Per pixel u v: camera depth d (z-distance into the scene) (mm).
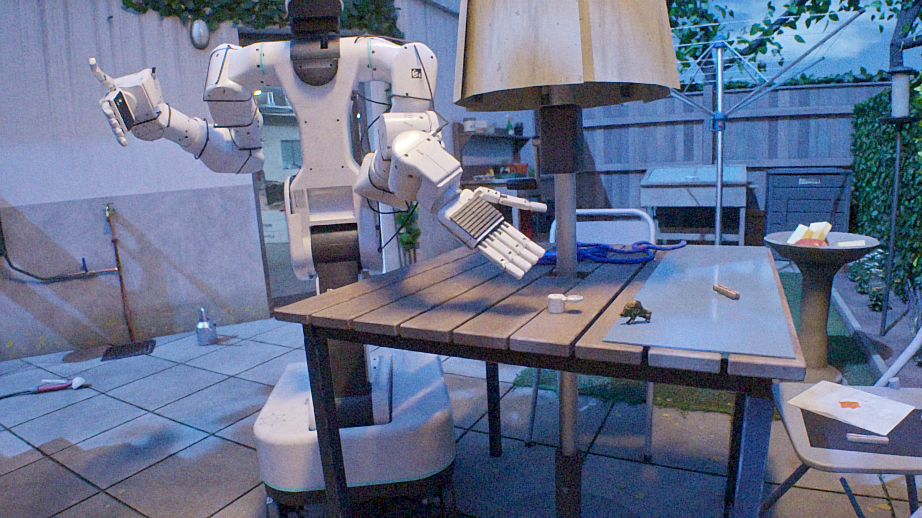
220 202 3422
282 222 7885
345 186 1239
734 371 602
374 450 1227
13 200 2848
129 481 1659
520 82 867
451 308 903
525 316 831
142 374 2669
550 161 1065
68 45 2857
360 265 1294
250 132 1329
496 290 1015
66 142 2941
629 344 675
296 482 1216
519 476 1638
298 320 933
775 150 5141
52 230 2976
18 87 2767
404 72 1147
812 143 4961
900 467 773
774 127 5101
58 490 1589
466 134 4414
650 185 5140
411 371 1573
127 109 1034
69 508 1503
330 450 1018
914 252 2937
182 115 1256
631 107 5736
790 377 573
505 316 837
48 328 3037
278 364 2754
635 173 5866
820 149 4933
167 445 1909
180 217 3320
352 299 1007
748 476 648
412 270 1266
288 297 4289
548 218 6468
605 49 847
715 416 1919
